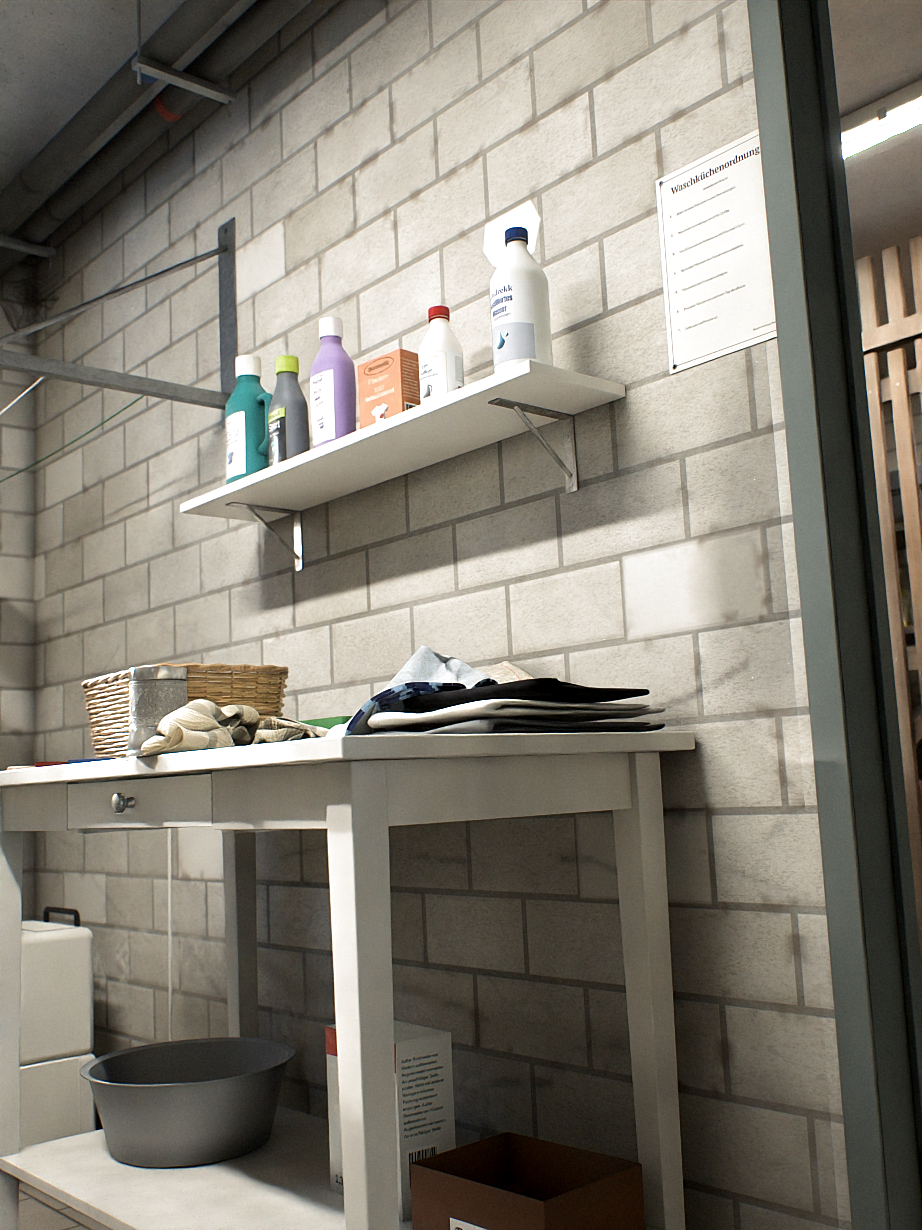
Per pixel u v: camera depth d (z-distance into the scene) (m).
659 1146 1.592
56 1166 1.985
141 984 2.874
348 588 2.338
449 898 2.068
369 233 2.352
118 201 3.215
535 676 1.944
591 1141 1.800
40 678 3.420
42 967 2.718
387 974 1.341
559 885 1.879
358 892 1.330
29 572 3.485
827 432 1.587
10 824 2.092
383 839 1.361
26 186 3.005
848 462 1.611
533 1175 1.671
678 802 1.716
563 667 1.899
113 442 3.152
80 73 2.800
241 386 2.427
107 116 2.705
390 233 2.301
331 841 1.364
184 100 2.661
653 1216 1.593
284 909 2.440
